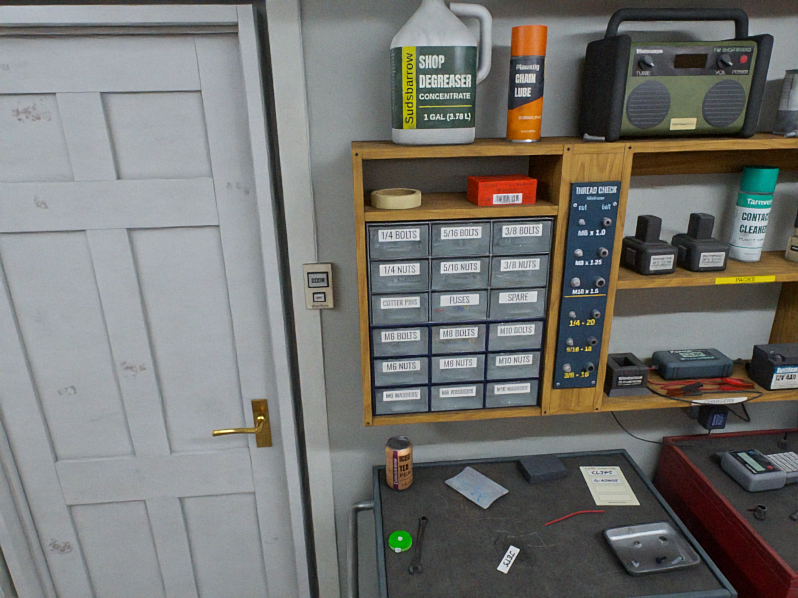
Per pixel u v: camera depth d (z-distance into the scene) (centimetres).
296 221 120.3
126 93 118.0
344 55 110.2
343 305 128.8
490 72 113.8
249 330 137.8
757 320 140.1
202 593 167.6
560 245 107.1
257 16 111.7
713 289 135.9
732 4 113.3
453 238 105.7
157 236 129.1
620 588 106.1
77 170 121.2
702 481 130.1
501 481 135.9
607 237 106.6
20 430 141.8
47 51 112.7
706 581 107.3
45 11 103.3
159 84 116.7
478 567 111.3
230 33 114.5
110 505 153.8
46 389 140.0
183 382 142.7
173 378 142.0
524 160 120.7
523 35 99.3
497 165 120.6
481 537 118.9
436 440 144.1
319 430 139.2
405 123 100.7
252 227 128.9
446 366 115.3
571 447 148.8
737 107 103.6
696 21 113.9
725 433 147.2
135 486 150.7
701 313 137.9
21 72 113.6
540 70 101.4
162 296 134.2
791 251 121.6
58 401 141.4
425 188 120.9
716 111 103.5
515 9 110.1
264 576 167.5
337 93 112.6
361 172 98.9
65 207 123.7
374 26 108.9
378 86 112.8
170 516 155.2
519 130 104.8
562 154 101.3
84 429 144.9
